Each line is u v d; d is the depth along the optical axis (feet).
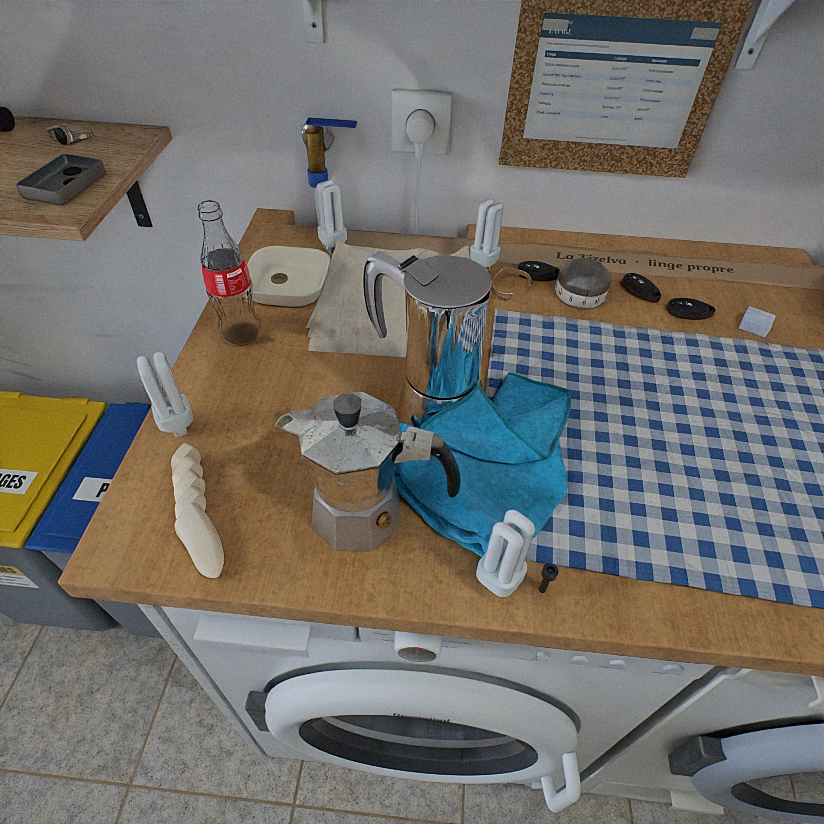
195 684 4.254
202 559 1.636
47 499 3.548
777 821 3.790
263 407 2.130
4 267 3.538
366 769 3.141
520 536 1.421
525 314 2.505
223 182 2.983
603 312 2.553
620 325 2.475
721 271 2.781
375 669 2.289
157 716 4.107
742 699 2.205
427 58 2.470
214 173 2.951
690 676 2.046
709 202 2.816
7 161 2.510
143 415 4.008
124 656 4.372
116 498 1.855
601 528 1.814
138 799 3.779
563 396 2.119
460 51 2.438
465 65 2.475
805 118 2.501
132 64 2.601
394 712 2.245
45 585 3.813
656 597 1.681
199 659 2.482
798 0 2.202
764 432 2.096
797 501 1.902
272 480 1.917
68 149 2.599
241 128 2.768
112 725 4.061
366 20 2.387
